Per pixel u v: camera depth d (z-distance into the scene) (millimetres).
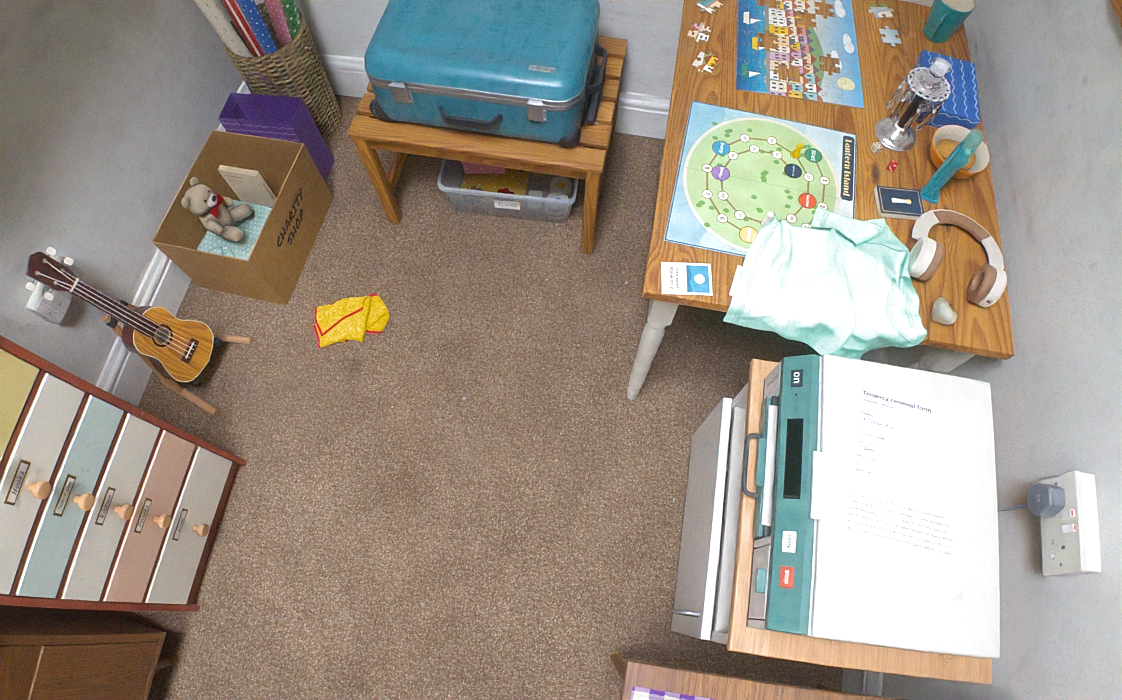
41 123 1273
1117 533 767
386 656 1498
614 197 2023
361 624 1526
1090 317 898
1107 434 824
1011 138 1179
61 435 1020
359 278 1905
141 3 1489
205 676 1467
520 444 1706
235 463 1660
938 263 1035
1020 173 1136
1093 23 939
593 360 1803
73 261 1354
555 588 1564
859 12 1367
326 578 1568
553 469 1680
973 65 1242
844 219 1134
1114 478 794
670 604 1549
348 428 1722
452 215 1994
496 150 1574
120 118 1512
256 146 1827
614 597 1556
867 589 842
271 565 1578
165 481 1336
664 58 1830
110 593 1187
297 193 1794
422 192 2028
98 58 1395
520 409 1745
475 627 1527
